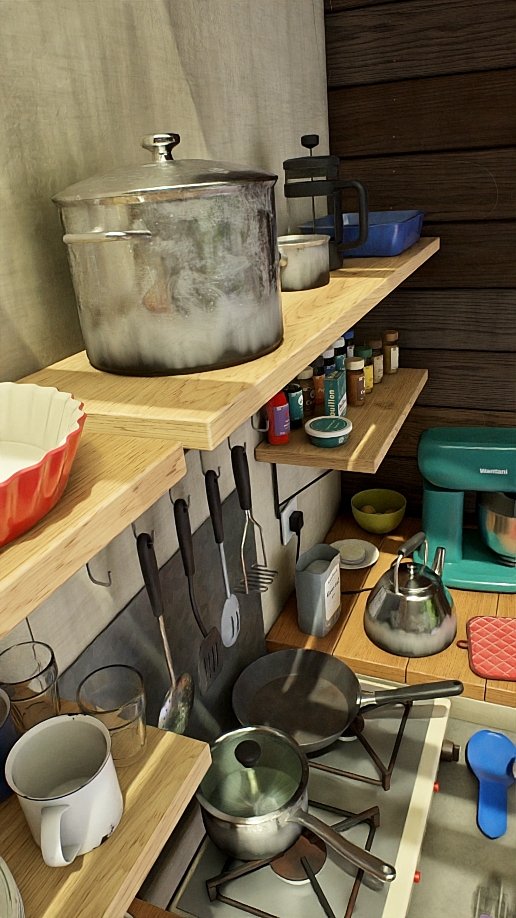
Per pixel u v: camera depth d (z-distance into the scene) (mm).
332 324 779
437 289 1538
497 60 1291
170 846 1075
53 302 701
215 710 1193
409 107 1392
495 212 1414
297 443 1254
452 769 1174
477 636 1333
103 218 568
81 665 803
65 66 678
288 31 1210
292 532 1475
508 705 1219
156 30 822
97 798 506
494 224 1424
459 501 1476
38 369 691
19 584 330
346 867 961
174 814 560
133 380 622
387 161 1457
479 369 1574
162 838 543
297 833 955
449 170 1414
